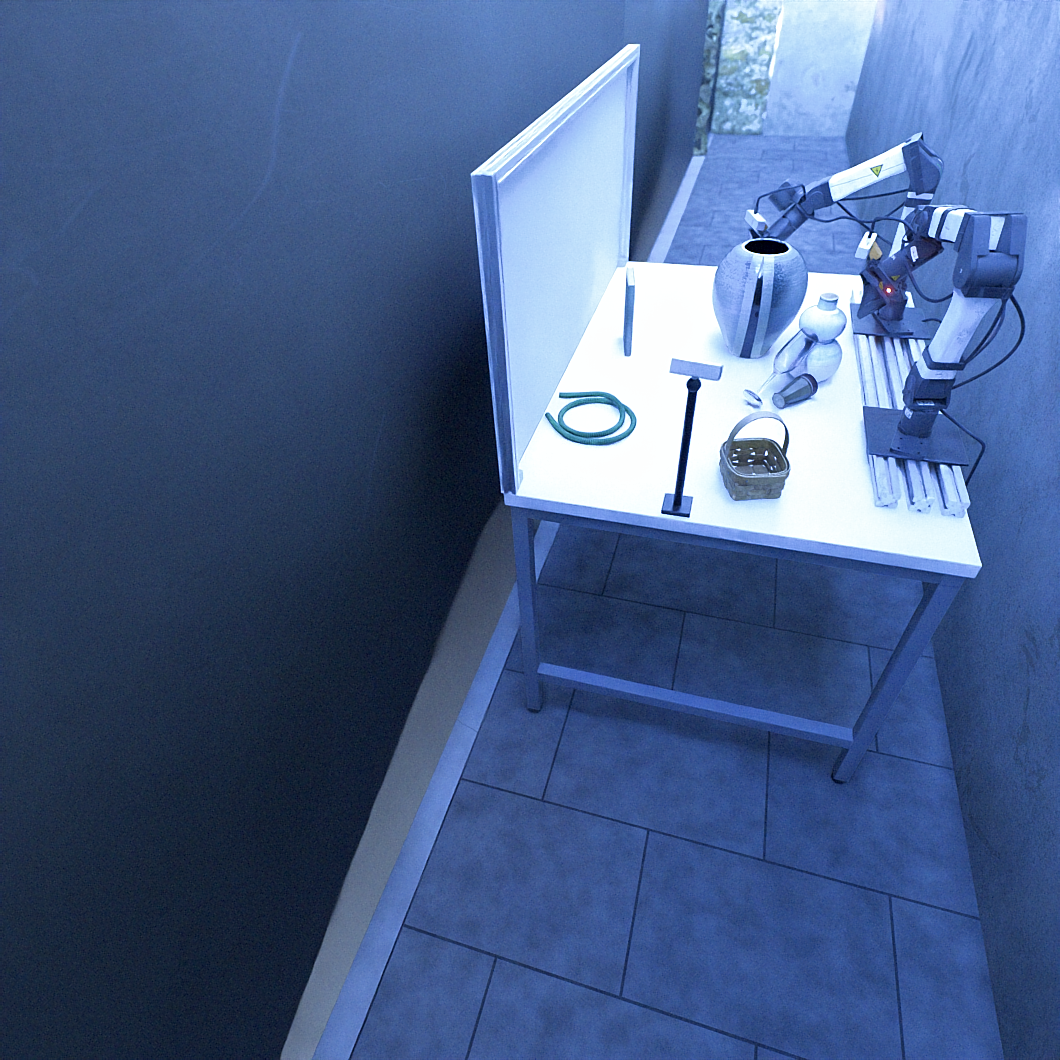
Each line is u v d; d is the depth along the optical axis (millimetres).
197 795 954
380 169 1145
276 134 888
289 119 907
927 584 2345
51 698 703
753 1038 1460
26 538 648
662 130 4435
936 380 1406
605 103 1827
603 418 1687
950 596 1335
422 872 1751
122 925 854
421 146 1270
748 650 2222
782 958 1568
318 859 1343
